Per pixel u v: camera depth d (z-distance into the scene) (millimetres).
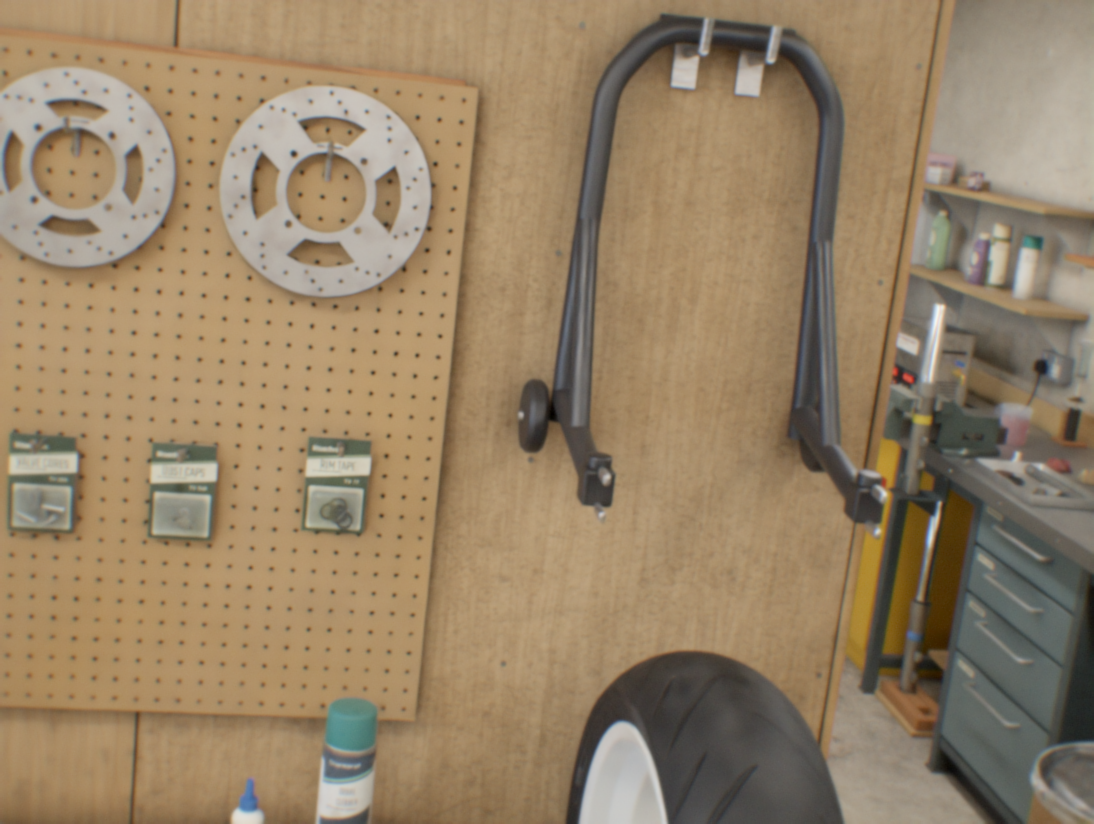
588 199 1663
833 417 1661
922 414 4200
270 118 1616
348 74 1630
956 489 4197
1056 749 2886
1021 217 5188
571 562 1823
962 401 5037
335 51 1640
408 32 1647
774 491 1843
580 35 1677
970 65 5681
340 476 1719
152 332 1662
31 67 1578
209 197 1638
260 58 1618
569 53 1680
